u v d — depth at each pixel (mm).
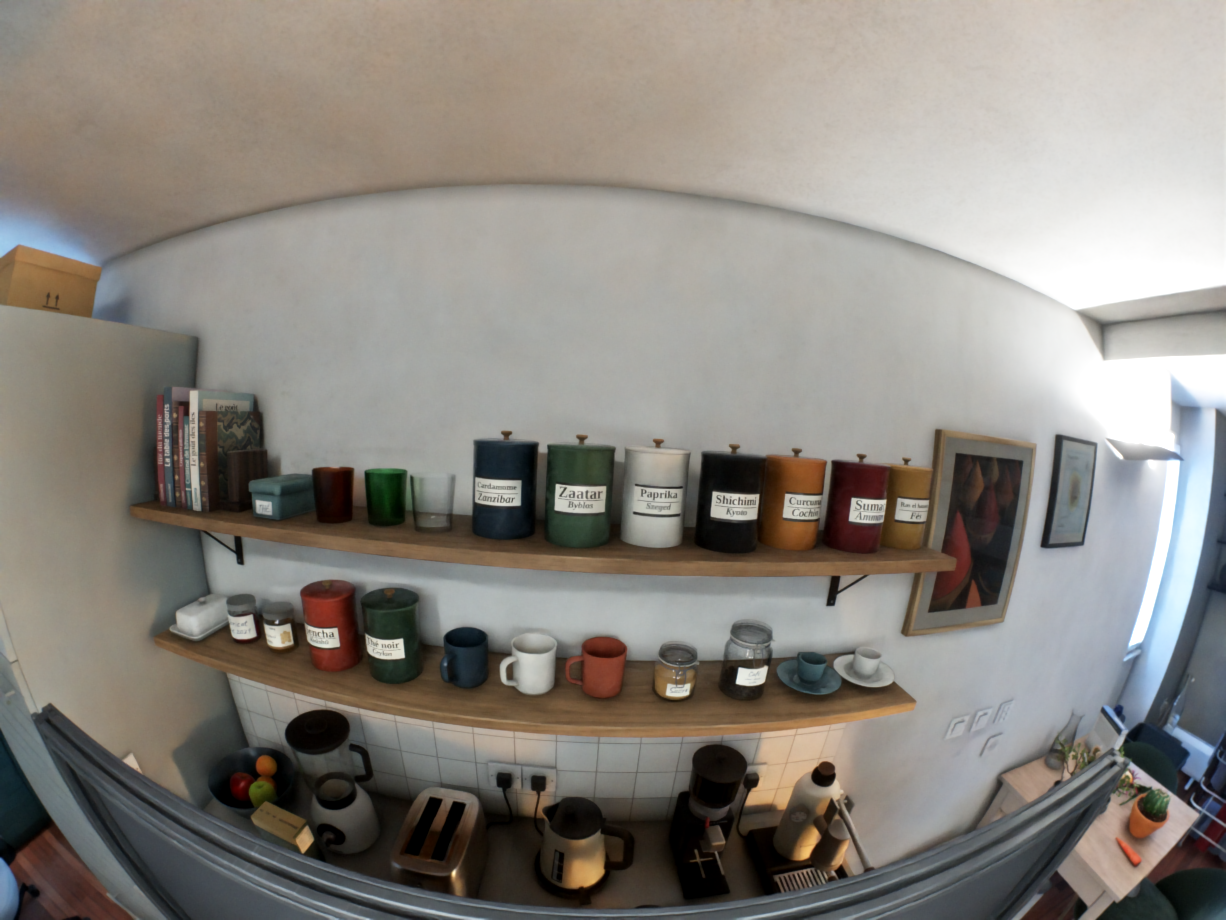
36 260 342
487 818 899
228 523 599
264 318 781
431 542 625
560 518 656
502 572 849
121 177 418
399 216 764
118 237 631
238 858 162
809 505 673
